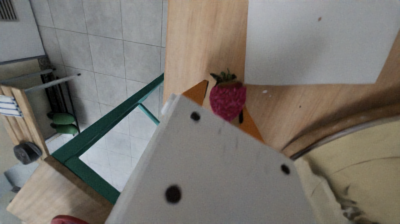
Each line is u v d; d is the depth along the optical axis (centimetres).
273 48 14.9
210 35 15.9
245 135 10.1
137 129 148.7
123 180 191.0
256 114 18.4
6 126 114.1
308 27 13.6
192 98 13.0
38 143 114.2
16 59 116.2
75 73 136.5
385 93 14.6
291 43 14.4
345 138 17.1
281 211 7.4
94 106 148.4
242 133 10.1
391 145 16.3
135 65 120.0
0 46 105.5
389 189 18.5
